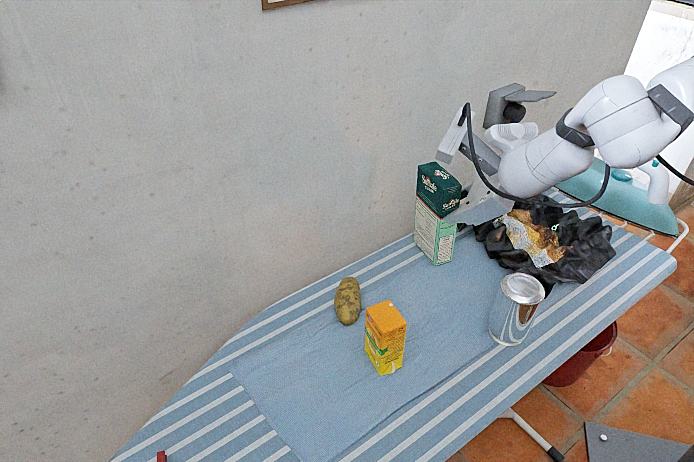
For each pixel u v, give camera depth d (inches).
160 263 30.12
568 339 31.84
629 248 38.67
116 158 25.01
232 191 30.52
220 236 31.85
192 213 29.59
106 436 35.33
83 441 34.21
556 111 49.64
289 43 27.46
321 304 34.00
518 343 31.53
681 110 21.24
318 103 30.92
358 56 30.85
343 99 31.98
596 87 21.90
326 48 29.11
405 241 39.14
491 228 38.84
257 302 37.51
